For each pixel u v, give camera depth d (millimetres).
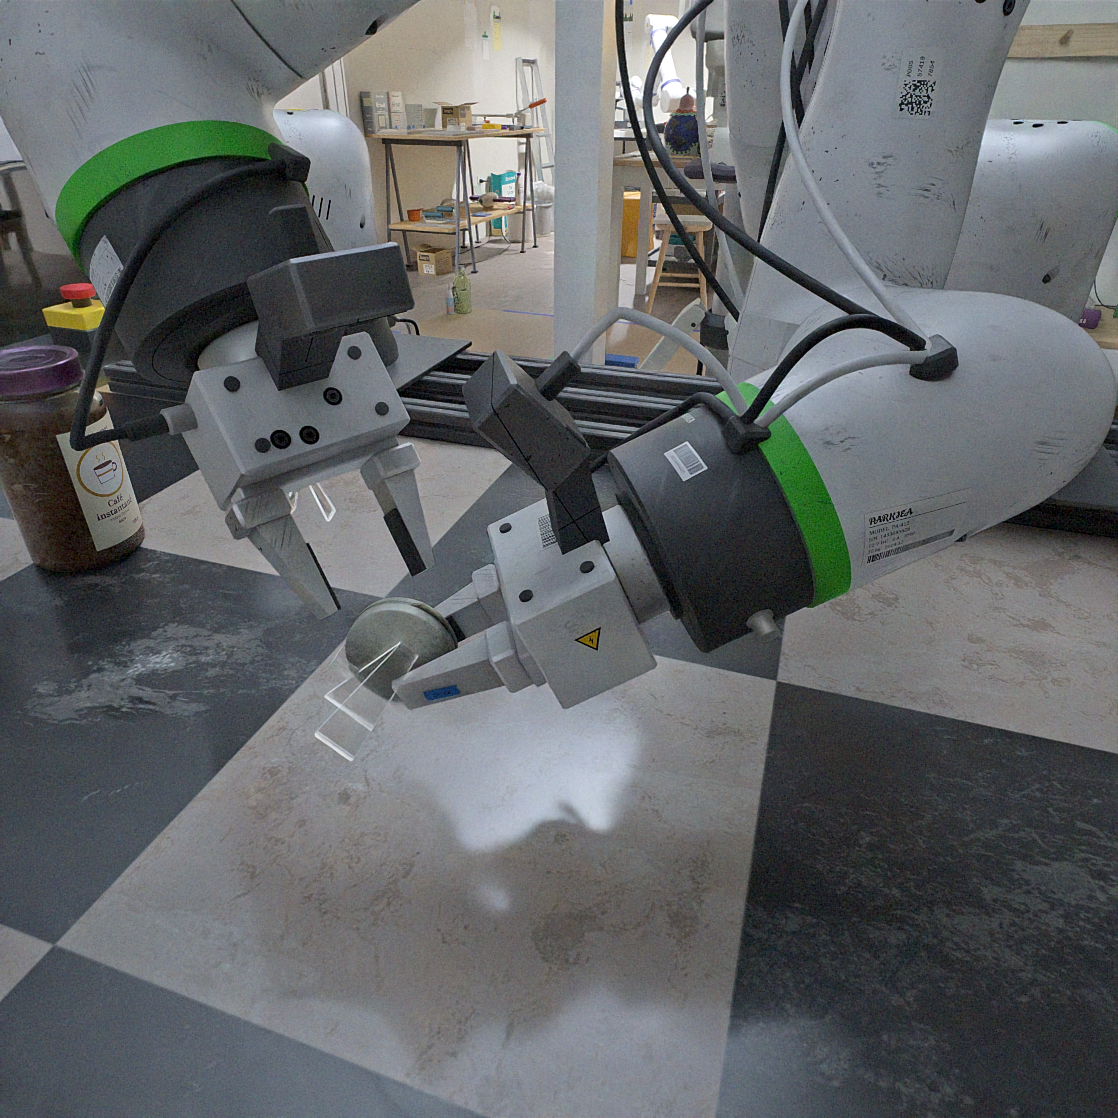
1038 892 347
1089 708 450
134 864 356
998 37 371
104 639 500
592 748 420
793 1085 279
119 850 362
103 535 562
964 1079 281
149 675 470
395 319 939
